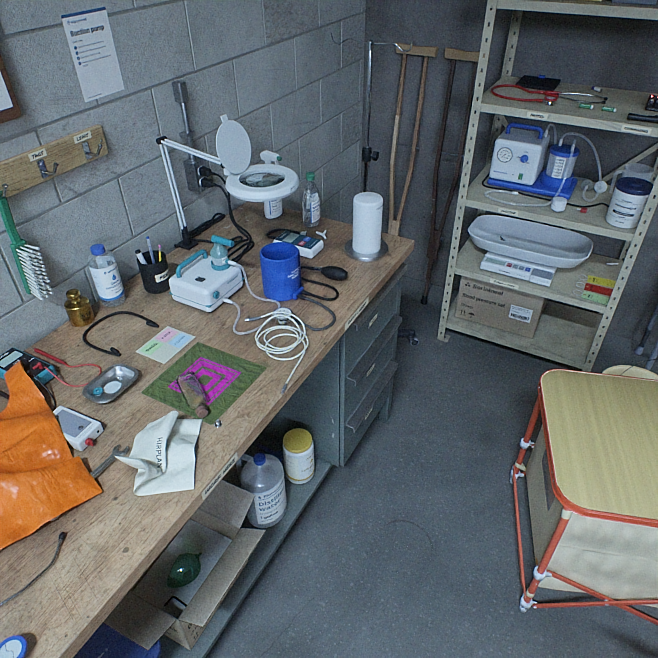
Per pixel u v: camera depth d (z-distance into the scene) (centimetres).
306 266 173.7
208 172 180.7
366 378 195.6
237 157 155.2
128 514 106.6
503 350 280.2
